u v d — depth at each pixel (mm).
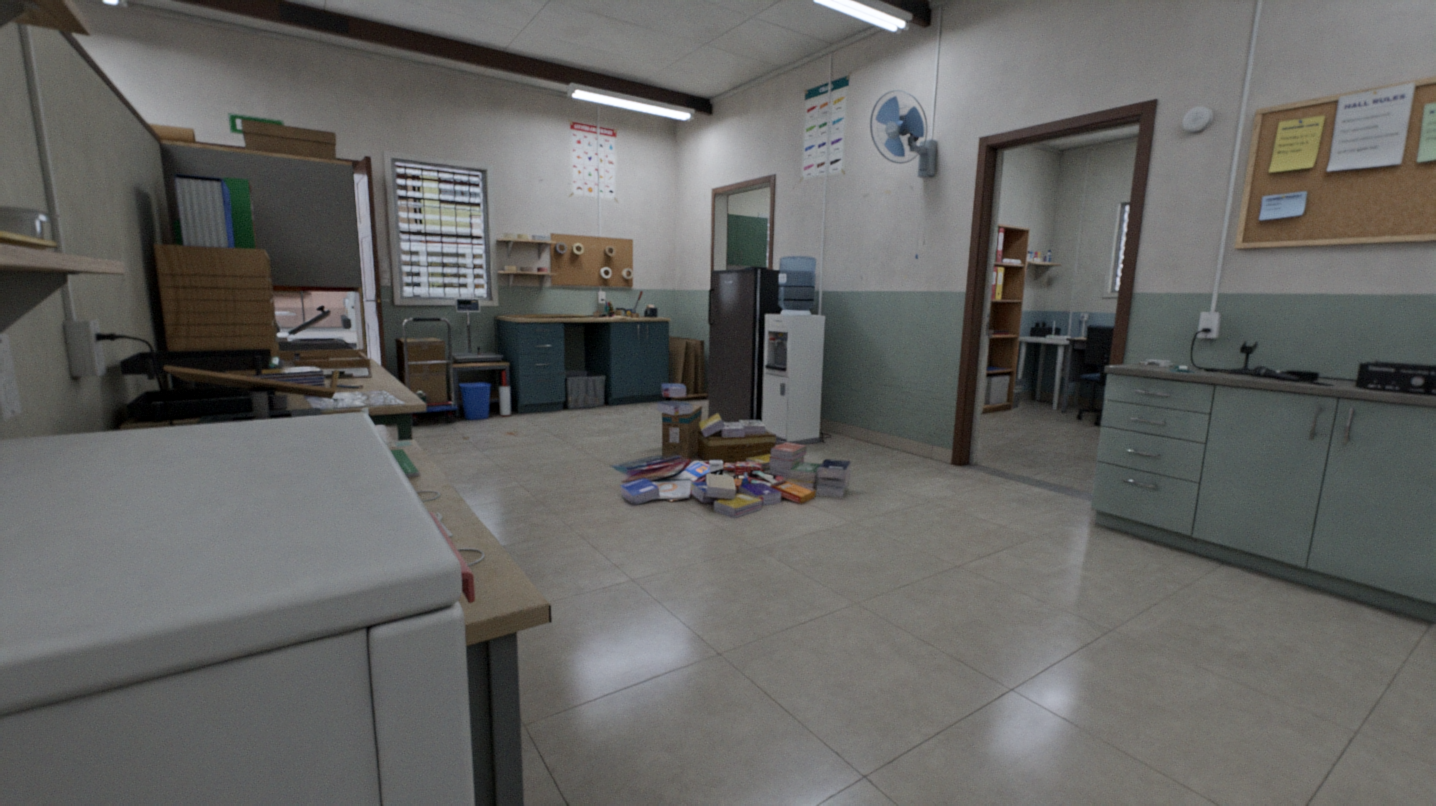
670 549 2715
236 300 2246
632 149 6540
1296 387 2397
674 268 7034
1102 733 1608
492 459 4112
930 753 1524
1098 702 1732
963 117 3951
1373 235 2498
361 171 4863
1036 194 6571
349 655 243
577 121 6173
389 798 257
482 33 4703
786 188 5382
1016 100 3662
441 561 256
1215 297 2942
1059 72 3450
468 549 852
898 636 2051
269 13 4193
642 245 6770
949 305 4146
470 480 3646
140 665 204
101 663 199
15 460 385
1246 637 2089
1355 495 2301
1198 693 1782
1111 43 3227
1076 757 1521
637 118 6519
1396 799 1411
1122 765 1498
